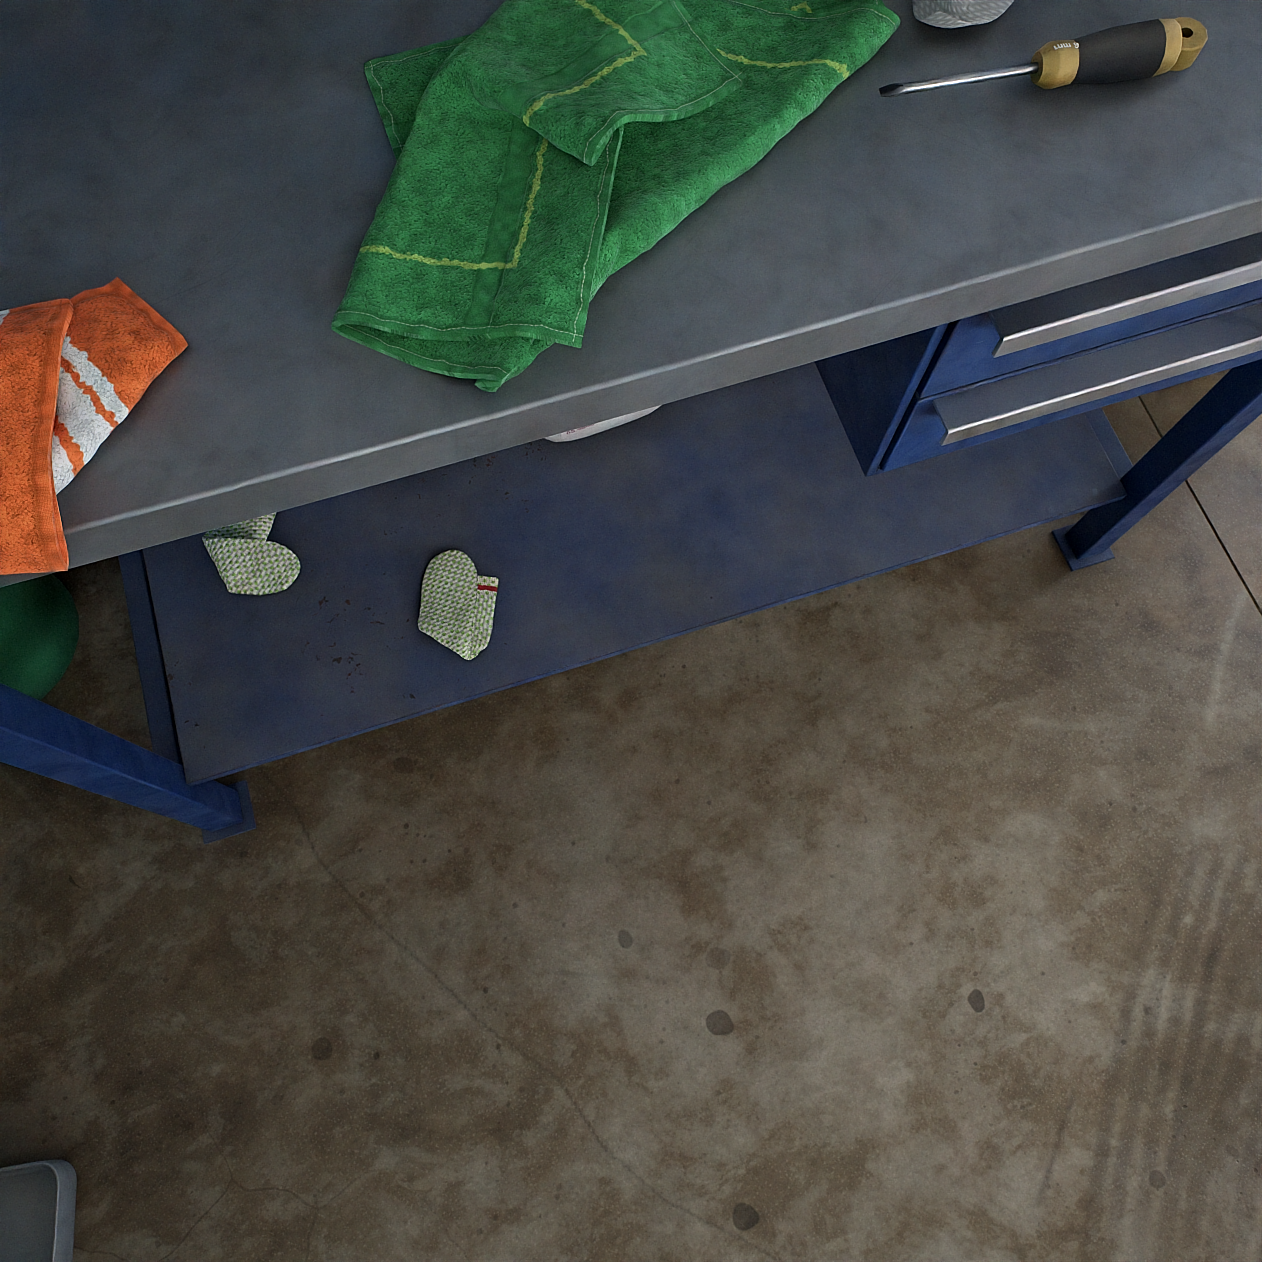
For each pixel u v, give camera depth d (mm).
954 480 1333
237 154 624
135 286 592
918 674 1440
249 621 1260
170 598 1269
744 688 1431
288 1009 1288
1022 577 1490
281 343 581
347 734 1216
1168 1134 1253
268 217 609
